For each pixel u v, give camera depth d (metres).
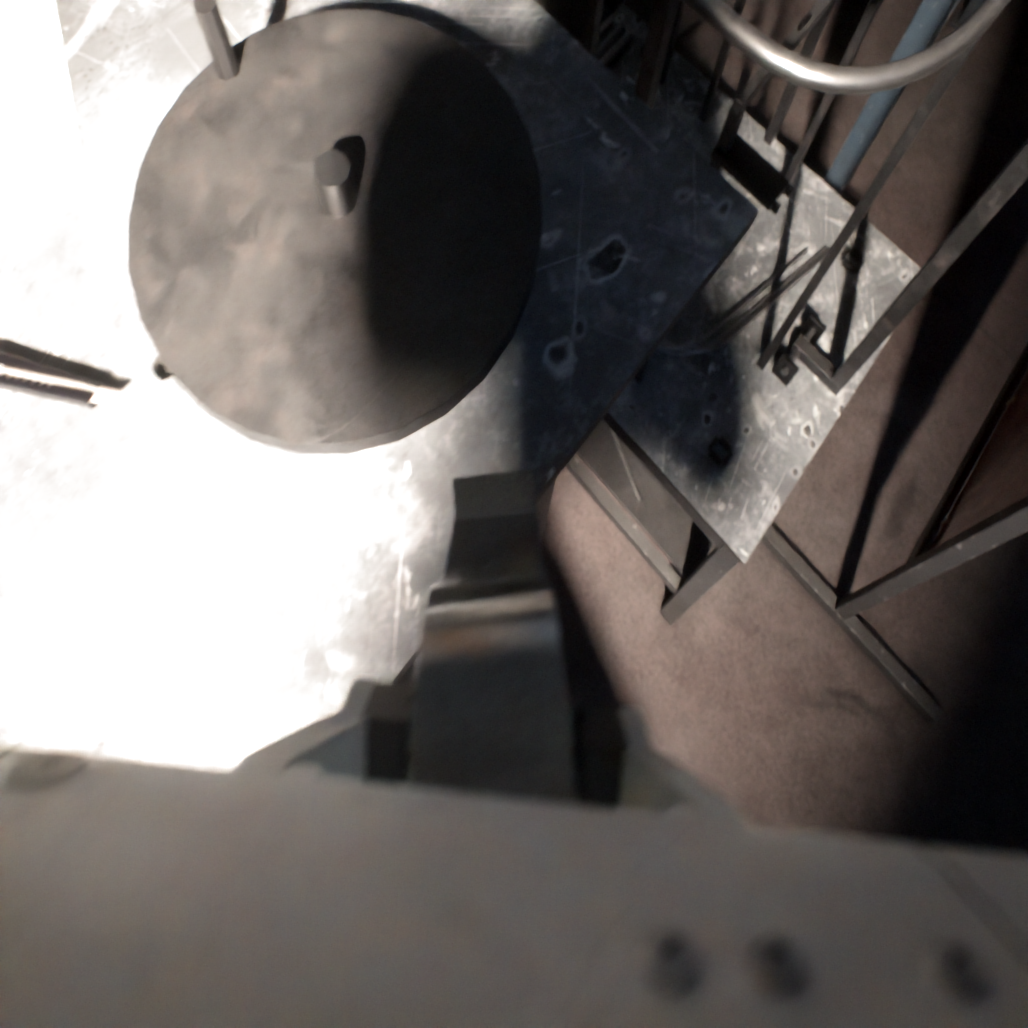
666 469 0.884
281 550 0.324
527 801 0.084
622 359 0.365
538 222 0.340
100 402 0.338
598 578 1.207
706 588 0.986
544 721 0.115
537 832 0.077
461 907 0.065
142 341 0.357
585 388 0.358
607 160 0.409
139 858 0.066
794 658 1.175
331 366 0.310
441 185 0.346
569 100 0.423
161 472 0.334
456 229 0.337
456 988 0.057
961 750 1.137
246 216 0.335
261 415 0.301
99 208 0.383
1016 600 1.224
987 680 1.176
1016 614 1.216
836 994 0.061
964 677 1.176
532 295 0.376
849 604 1.133
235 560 0.322
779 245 1.008
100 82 0.413
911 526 1.263
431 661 0.125
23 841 0.067
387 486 0.336
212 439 0.341
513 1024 0.055
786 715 1.144
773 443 0.903
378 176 0.346
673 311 0.376
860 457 1.304
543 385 0.358
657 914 0.067
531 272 0.331
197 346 0.310
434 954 0.060
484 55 0.433
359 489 0.335
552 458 0.345
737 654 1.174
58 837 0.068
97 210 0.383
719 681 1.158
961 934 0.069
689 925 0.066
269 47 0.371
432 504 0.334
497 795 0.110
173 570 0.319
